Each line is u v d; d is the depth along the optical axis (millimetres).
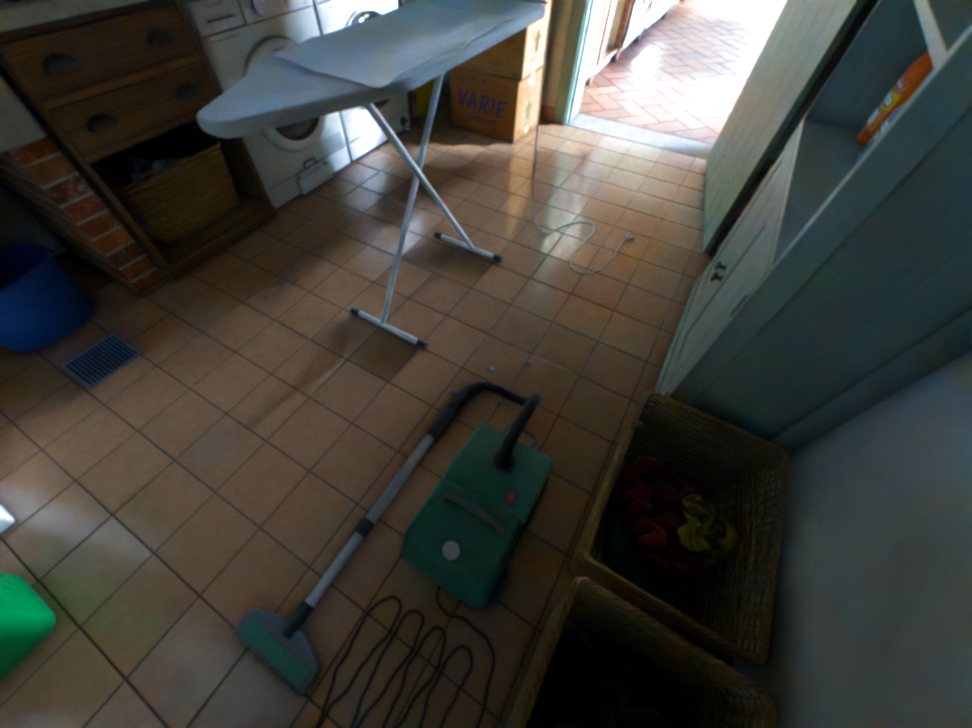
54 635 967
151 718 877
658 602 760
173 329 1566
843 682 611
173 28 1374
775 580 787
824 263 701
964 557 532
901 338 721
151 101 1406
